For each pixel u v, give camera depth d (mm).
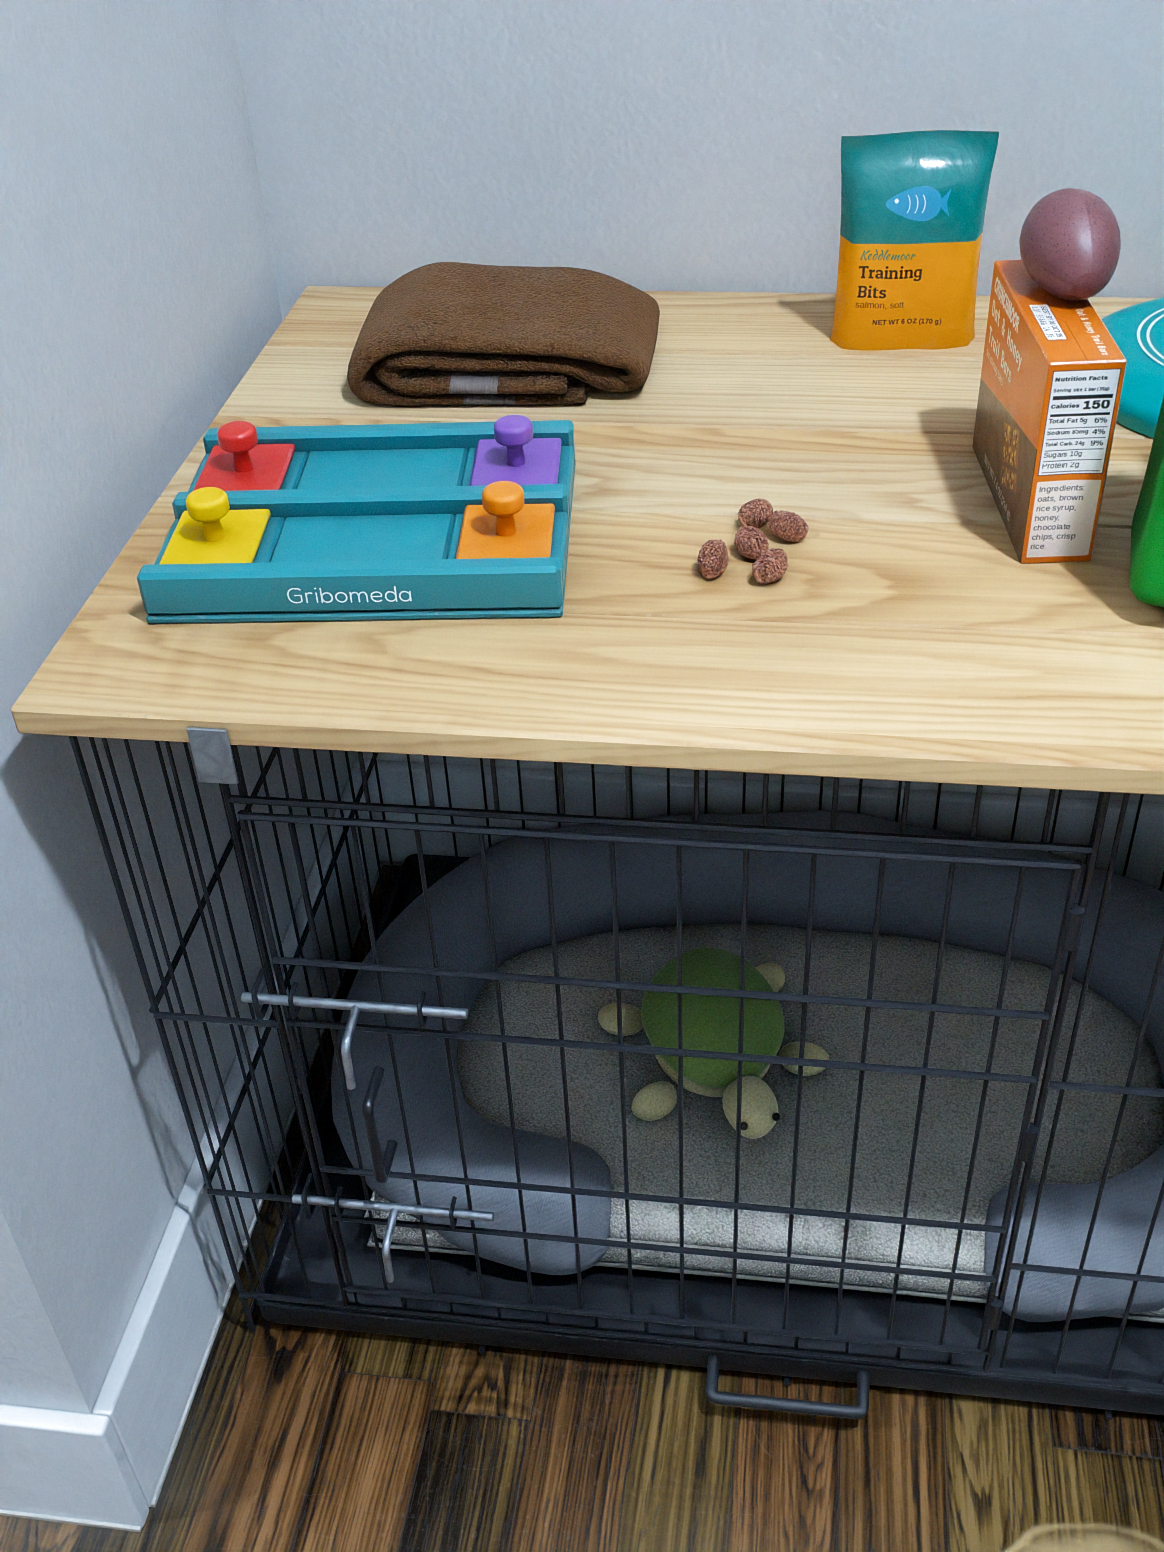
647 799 1734
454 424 1121
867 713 899
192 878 1183
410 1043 1443
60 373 1043
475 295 1258
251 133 1358
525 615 987
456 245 1394
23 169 981
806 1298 1367
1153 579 931
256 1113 1461
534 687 932
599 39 1272
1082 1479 1249
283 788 1536
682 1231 1193
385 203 1379
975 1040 1496
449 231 1387
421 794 1775
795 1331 1251
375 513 1051
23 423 998
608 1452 1283
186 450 1257
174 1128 1309
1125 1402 1268
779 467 1128
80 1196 1141
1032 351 968
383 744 915
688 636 967
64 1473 1209
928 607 981
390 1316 1341
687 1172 1393
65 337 1047
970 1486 1249
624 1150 1143
